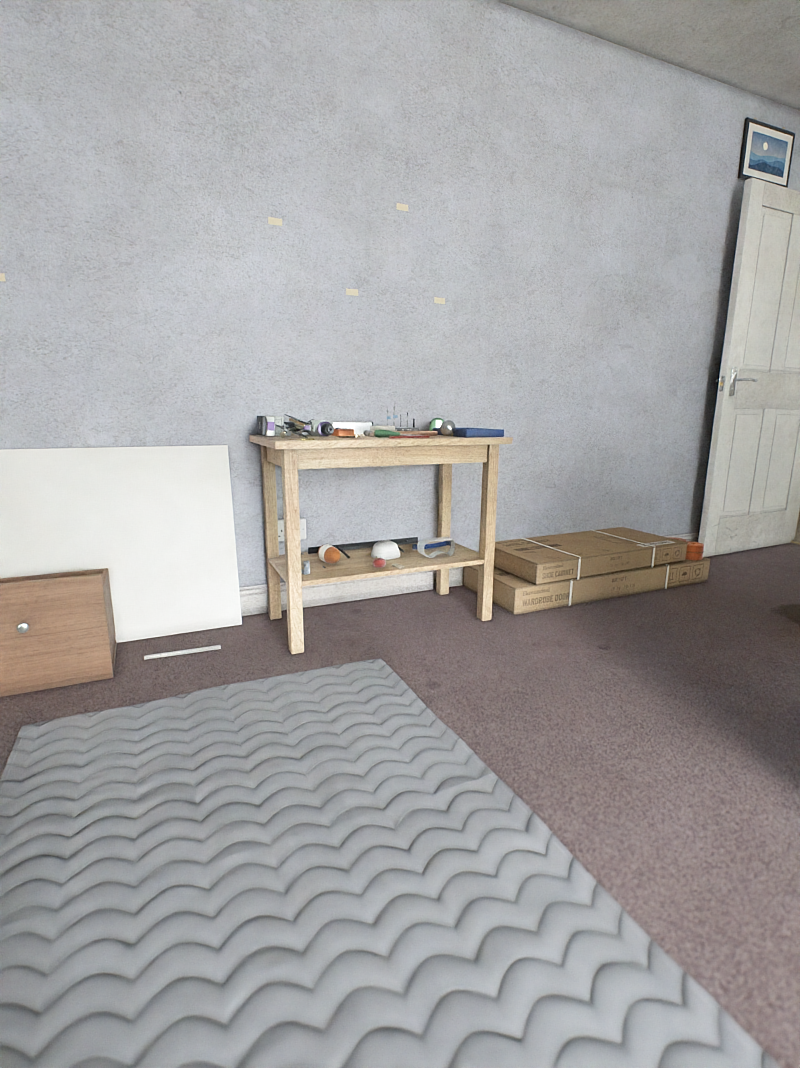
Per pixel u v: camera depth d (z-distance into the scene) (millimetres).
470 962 853
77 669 1703
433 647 1991
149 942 881
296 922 918
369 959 857
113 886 984
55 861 1037
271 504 2147
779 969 848
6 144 1693
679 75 2645
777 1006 795
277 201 2036
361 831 1118
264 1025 763
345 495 2379
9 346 1797
